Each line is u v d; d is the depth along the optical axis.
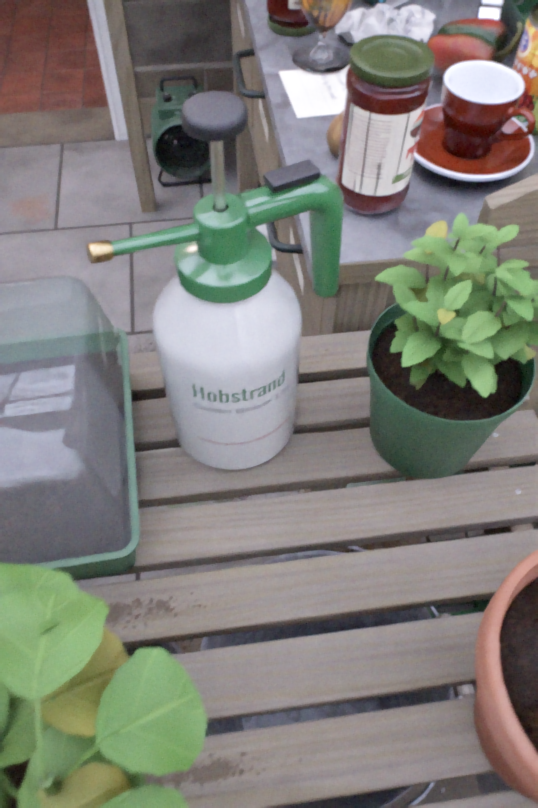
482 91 0.699
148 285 1.844
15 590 0.288
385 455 0.579
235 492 0.579
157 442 0.605
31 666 0.262
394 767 0.449
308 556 0.832
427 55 0.563
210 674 0.484
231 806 0.435
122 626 0.504
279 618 0.508
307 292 0.870
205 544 0.543
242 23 1.323
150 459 0.590
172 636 0.502
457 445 0.516
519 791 0.427
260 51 0.859
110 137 2.255
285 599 0.517
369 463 0.589
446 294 0.453
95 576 0.539
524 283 0.423
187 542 0.544
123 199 2.065
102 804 0.274
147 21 1.973
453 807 0.436
